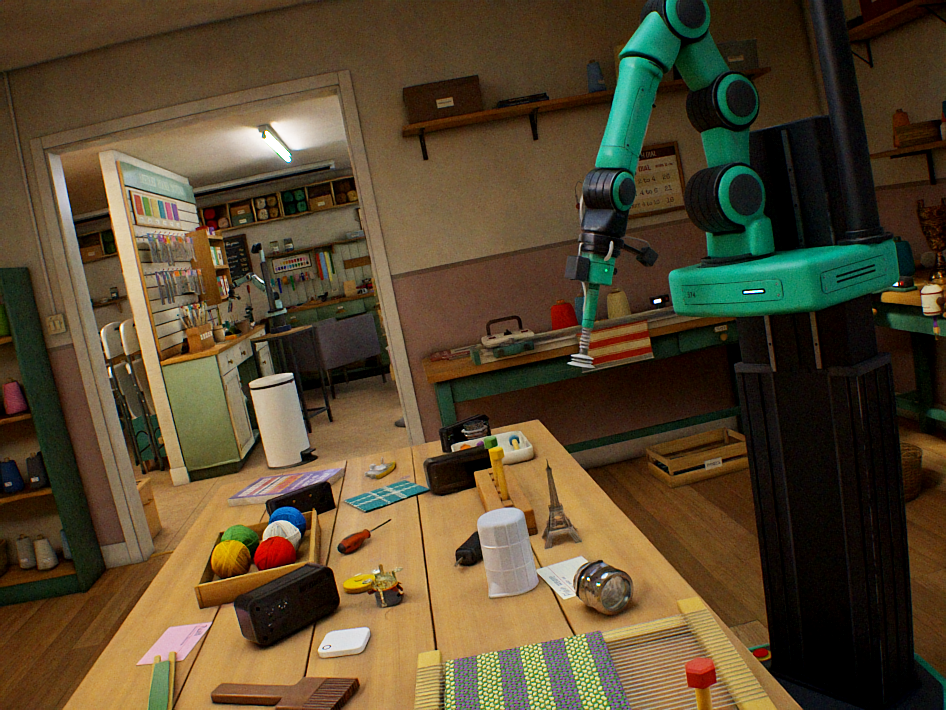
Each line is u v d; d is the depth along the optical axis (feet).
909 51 11.023
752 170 4.404
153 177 20.531
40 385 12.405
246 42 12.734
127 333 18.702
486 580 4.084
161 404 18.589
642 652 3.094
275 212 30.625
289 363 28.335
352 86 12.960
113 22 11.481
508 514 3.893
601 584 3.393
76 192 22.457
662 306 12.587
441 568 4.353
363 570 4.531
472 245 13.503
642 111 4.225
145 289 18.243
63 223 12.802
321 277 31.315
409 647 3.515
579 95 12.670
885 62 11.654
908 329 9.595
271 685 3.277
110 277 30.968
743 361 5.187
